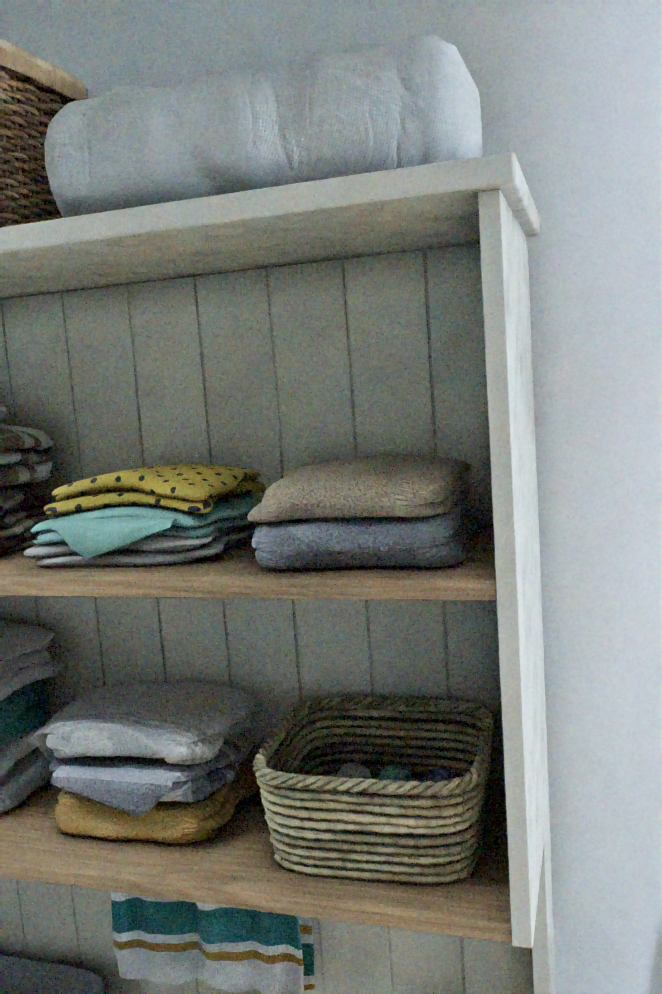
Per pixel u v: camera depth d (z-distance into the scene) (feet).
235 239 2.702
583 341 3.142
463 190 2.214
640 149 2.991
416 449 3.310
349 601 3.485
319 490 2.651
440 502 2.657
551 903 3.357
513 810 2.456
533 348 3.198
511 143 3.114
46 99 3.137
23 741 3.683
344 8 3.219
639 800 3.328
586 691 3.327
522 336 2.756
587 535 3.240
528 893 2.479
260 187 2.644
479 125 2.644
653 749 3.283
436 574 2.512
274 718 3.667
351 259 3.276
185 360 3.544
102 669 3.896
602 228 3.066
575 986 3.520
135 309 3.578
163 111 2.662
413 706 3.354
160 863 2.996
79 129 2.747
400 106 2.473
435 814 2.678
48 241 2.580
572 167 3.065
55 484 3.821
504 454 2.315
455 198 2.309
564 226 3.103
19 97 2.996
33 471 3.516
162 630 3.768
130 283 3.570
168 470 3.055
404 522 2.615
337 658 3.538
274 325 3.407
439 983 3.620
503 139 3.120
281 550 2.625
